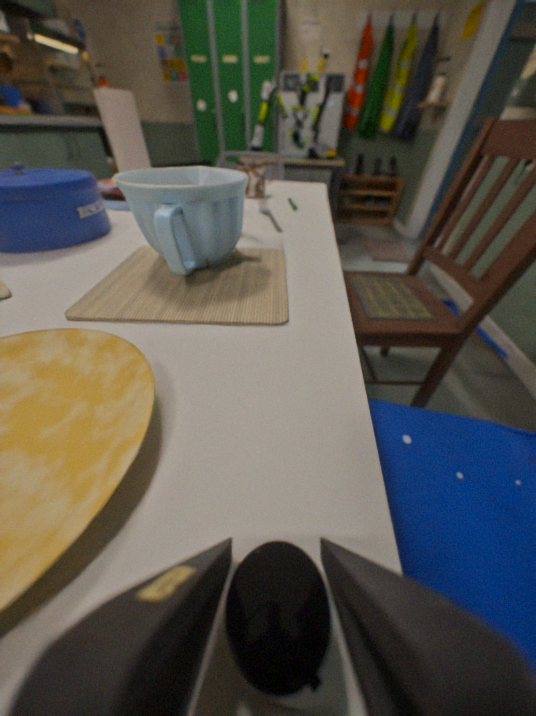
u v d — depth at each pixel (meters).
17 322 0.245
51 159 1.754
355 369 0.208
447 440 0.446
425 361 1.263
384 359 1.267
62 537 0.105
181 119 2.916
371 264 2.178
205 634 0.080
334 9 2.256
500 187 0.661
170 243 0.250
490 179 1.525
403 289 0.887
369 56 2.413
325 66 2.493
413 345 0.755
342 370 0.207
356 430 0.165
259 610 0.087
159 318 0.249
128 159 0.824
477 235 1.587
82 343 0.202
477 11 1.835
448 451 0.434
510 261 0.588
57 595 0.104
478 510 0.376
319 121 1.864
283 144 2.542
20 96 1.797
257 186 0.701
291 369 0.206
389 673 0.069
